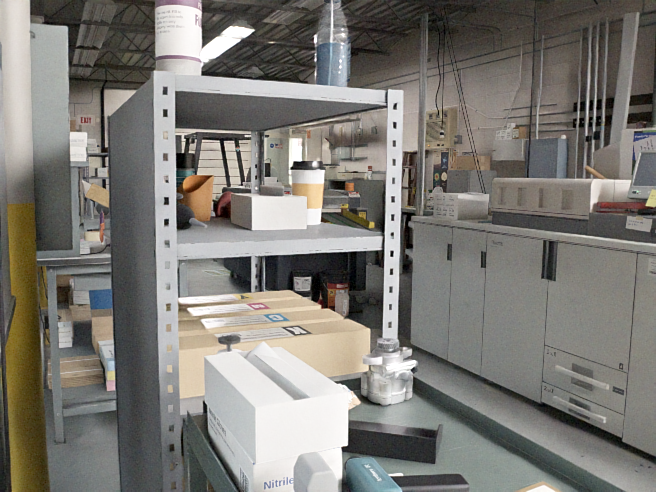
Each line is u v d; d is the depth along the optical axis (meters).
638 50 5.074
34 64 1.713
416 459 0.888
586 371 3.055
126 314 1.548
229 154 12.607
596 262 2.925
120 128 1.527
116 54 10.006
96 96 11.415
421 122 6.310
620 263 2.797
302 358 1.293
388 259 1.252
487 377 3.706
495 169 6.853
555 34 5.945
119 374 1.797
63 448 2.758
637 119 5.098
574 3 5.704
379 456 0.904
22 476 1.708
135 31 8.243
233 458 0.817
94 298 3.962
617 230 2.845
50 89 1.739
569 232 3.118
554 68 5.980
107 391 2.963
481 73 7.001
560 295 3.145
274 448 0.743
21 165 1.630
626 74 5.117
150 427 1.232
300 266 5.923
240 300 1.647
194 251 1.083
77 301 5.199
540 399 3.299
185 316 1.452
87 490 2.391
